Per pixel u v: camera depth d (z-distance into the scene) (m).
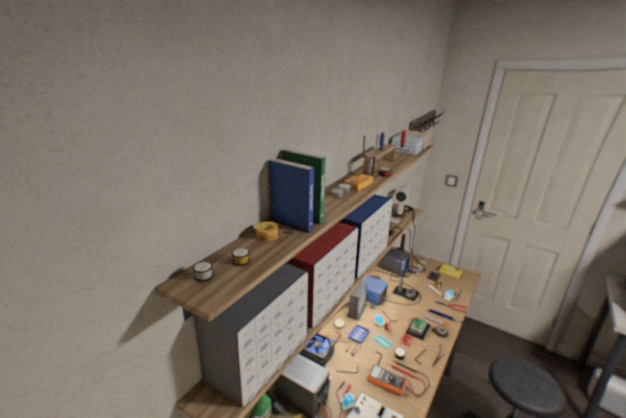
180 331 1.068
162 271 0.955
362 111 1.704
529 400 1.923
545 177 2.565
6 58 0.613
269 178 1.233
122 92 0.757
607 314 2.624
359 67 1.572
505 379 2.023
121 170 0.795
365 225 1.605
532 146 2.544
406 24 1.873
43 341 0.761
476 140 2.703
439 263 2.450
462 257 3.085
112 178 0.783
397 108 2.071
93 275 0.804
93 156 0.741
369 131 1.829
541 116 2.459
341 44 1.405
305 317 1.324
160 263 0.943
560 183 2.537
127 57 0.749
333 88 1.436
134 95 0.779
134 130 0.797
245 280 0.975
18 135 0.640
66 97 0.680
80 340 0.822
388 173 1.709
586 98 2.324
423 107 2.467
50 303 0.750
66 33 0.662
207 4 0.873
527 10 2.313
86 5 0.677
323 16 1.265
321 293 1.390
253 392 1.144
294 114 1.262
